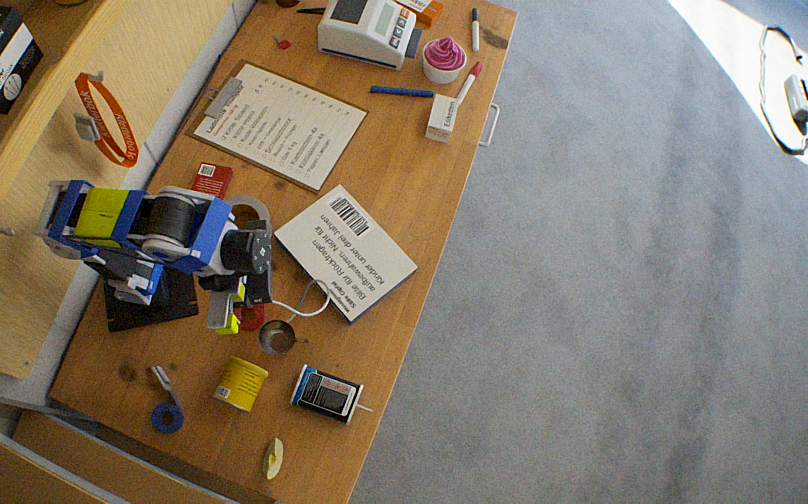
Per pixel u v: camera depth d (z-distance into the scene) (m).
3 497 0.556
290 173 1.175
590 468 1.822
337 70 1.248
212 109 1.210
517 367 1.921
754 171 2.131
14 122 0.529
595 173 2.114
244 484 1.020
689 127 2.183
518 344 1.941
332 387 1.020
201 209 0.736
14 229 0.775
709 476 1.794
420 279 1.118
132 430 1.046
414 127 1.207
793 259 2.018
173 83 1.079
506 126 2.167
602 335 1.945
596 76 2.242
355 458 1.032
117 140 0.969
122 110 0.853
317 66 1.251
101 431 1.328
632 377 1.903
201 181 1.153
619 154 2.139
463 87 1.220
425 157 1.187
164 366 1.078
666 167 2.126
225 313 0.818
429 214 1.153
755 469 1.790
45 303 0.932
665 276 2.001
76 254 0.782
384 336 1.090
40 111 0.552
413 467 1.839
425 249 1.134
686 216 2.068
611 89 2.225
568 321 1.960
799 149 2.146
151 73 0.981
